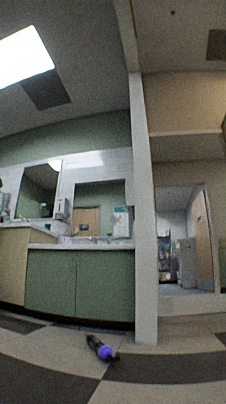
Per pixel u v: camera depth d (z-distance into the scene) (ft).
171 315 5.398
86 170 7.751
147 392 1.579
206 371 1.871
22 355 2.300
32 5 3.836
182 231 21.945
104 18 4.522
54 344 2.964
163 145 10.683
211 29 6.255
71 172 7.891
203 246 11.873
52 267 4.846
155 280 3.498
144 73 9.259
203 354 2.412
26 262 5.061
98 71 6.579
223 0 4.808
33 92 7.339
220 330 3.416
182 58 8.120
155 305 3.333
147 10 5.890
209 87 8.034
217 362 2.055
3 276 5.073
